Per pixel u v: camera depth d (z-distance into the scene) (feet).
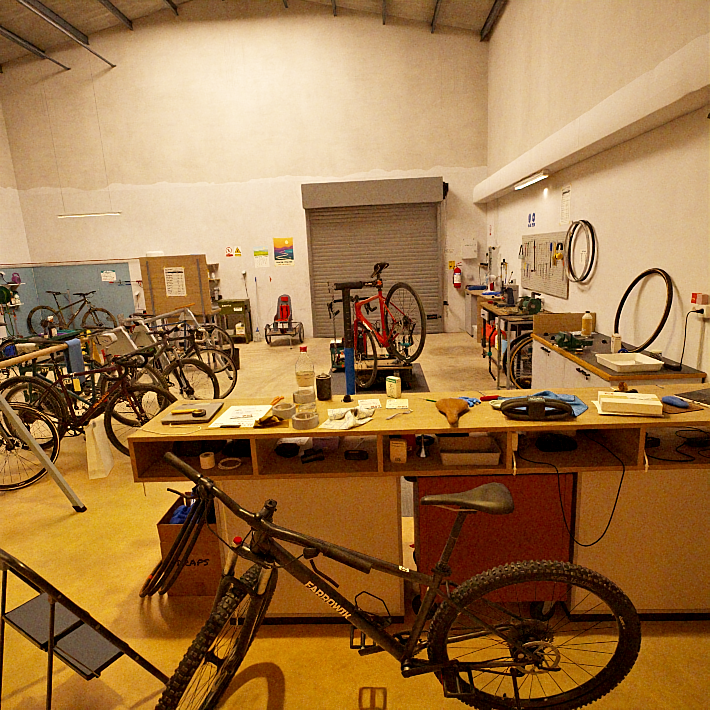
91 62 30.295
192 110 30.668
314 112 30.417
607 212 14.860
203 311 23.739
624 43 13.501
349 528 7.172
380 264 13.839
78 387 13.736
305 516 7.158
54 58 30.328
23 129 31.307
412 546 8.831
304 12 29.241
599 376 11.268
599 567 7.151
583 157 15.951
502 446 6.804
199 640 4.702
